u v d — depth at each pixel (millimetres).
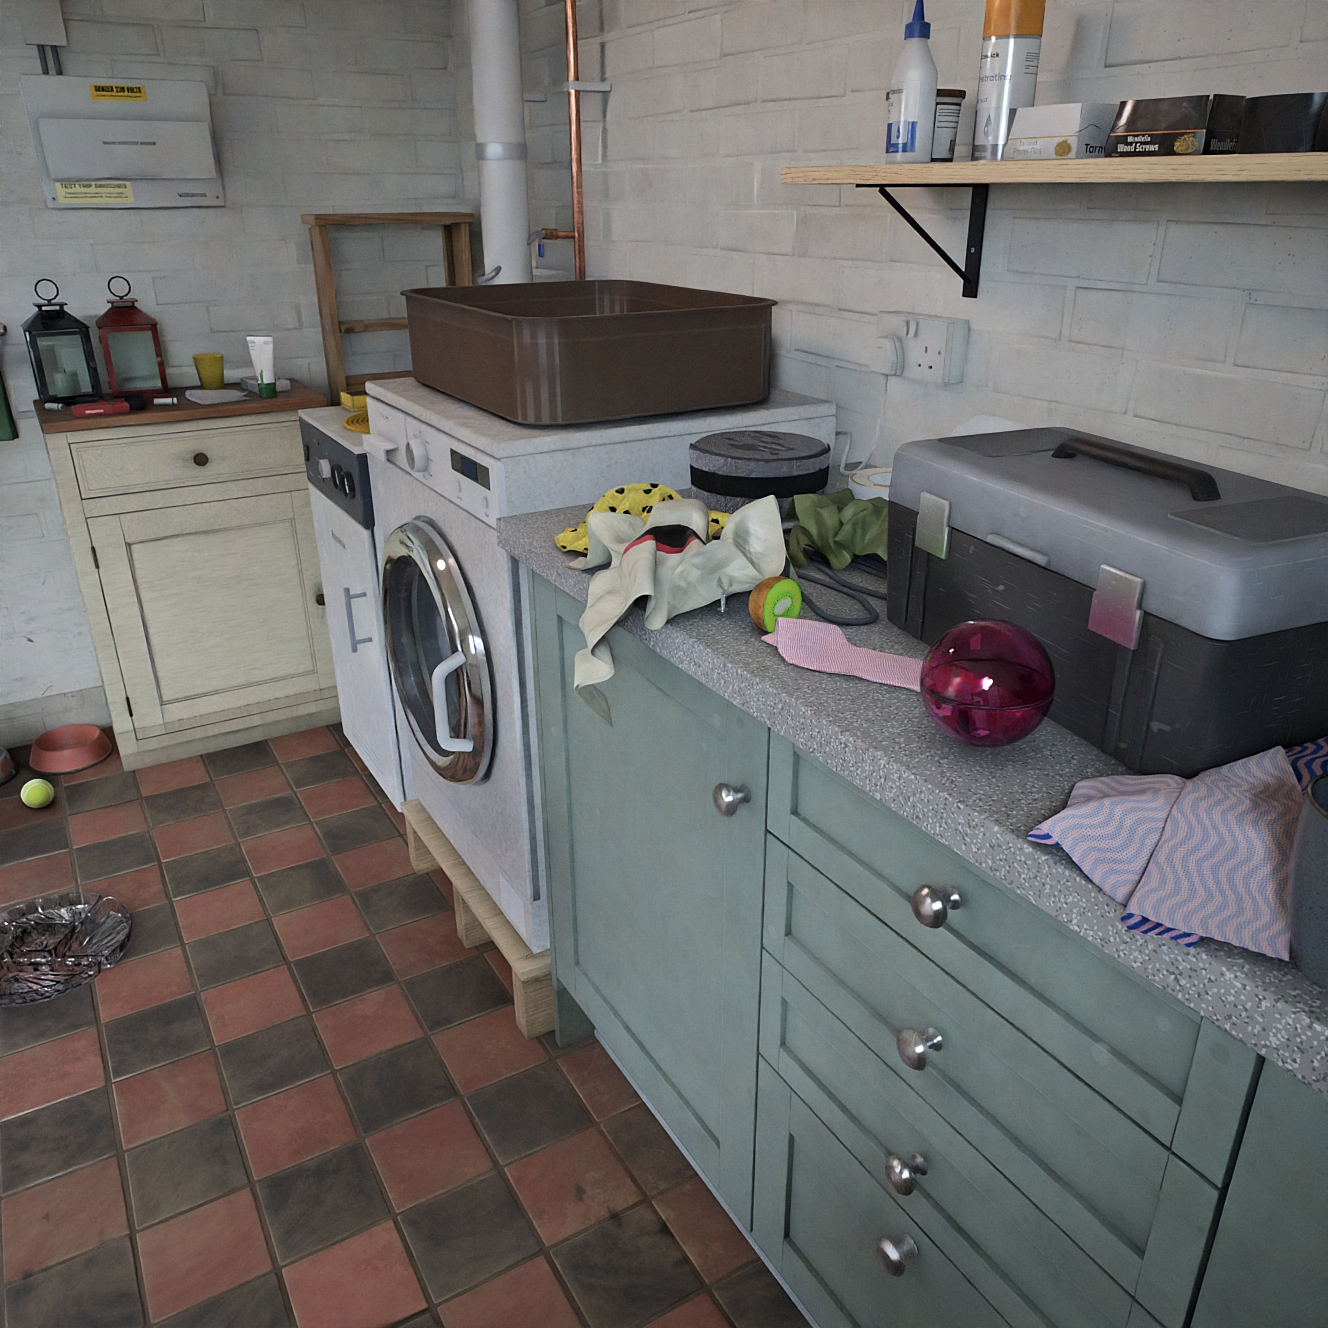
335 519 2318
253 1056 1795
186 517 2513
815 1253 1198
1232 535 733
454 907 2168
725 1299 1400
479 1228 1496
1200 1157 698
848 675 967
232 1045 1819
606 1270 1438
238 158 2595
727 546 1046
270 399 2532
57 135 2309
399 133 2755
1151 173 955
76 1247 1473
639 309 1996
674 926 1335
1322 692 775
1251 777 734
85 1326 1370
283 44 2561
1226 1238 694
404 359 2958
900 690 938
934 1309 1016
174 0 2425
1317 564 720
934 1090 931
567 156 2349
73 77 2316
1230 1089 667
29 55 2331
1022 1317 892
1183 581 729
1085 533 806
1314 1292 646
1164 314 1229
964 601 957
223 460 2513
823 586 1183
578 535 1310
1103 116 1128
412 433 1723
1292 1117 633
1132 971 714
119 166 2383
